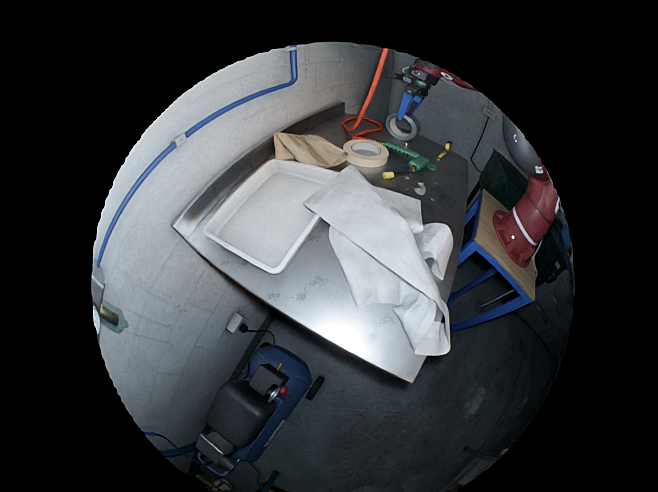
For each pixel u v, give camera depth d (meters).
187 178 0.277
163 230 0.286
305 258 0.329
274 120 0.378
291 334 1.158
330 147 0.418
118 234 0.157
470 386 0.992
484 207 0.429
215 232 0.346
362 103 0.653
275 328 1.170
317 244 0.338
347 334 0.285
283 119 0.400
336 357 1.111
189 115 0.157
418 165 0.401
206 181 0.333
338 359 1.106
